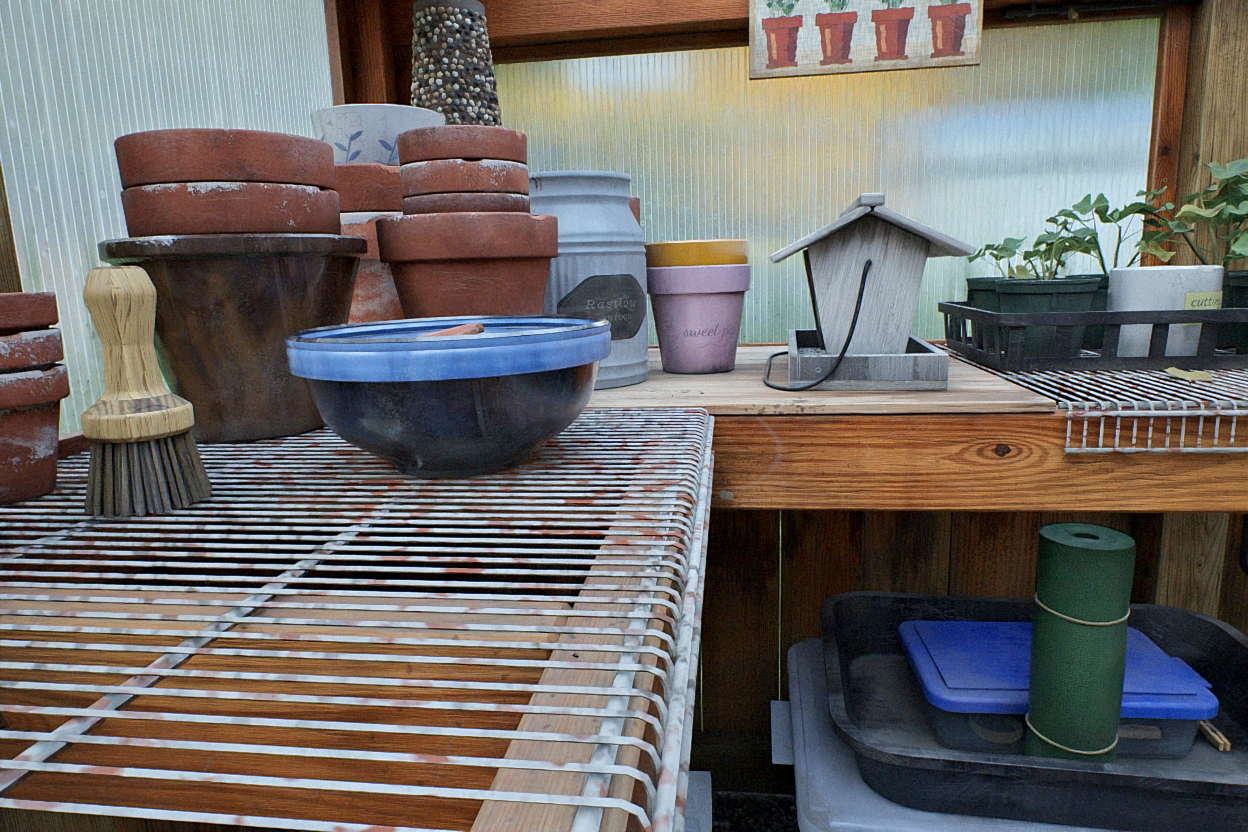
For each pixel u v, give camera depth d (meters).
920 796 0.824
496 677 0.294
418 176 0.638
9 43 0.624
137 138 0.549
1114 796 0.776
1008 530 1.279
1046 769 0.761
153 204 0.556
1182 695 0.885
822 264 0.755
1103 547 0.761
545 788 0.204
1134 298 0.844
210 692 0.239
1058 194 1.156
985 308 0.991
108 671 0.255
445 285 0.635
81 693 0.321
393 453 0.456
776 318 1.245
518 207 0.662
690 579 0.333
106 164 0.722
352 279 0.642
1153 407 0.651
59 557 0.542
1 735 0.220
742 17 1.106
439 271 0.631
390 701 0.231
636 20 1.125
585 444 0.564
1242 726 0.946
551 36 1.158
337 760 0.310
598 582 0.338
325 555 0.354
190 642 0.278
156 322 0.574
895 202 1.189
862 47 1.082
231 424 0.602
